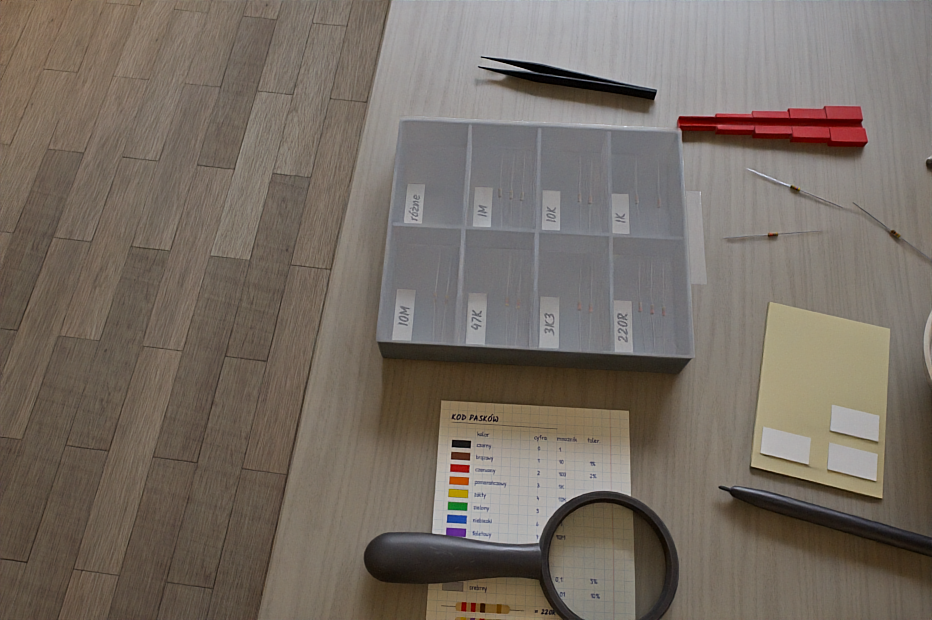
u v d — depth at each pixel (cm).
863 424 41.4
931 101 49.8
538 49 51.6
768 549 39.2
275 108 140.7
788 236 46.1
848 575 38.7
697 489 40.4
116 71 144.1
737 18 52.5
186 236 130.7
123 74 143.8
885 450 41.1
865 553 39.1
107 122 139.7
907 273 45.1
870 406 41.8
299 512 40.0
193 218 132.0
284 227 131.2
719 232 46.2
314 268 128.3
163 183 134.7
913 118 49.3
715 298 44.6
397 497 40.3
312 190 134.0
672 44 51.7
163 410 119.0
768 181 47.6
